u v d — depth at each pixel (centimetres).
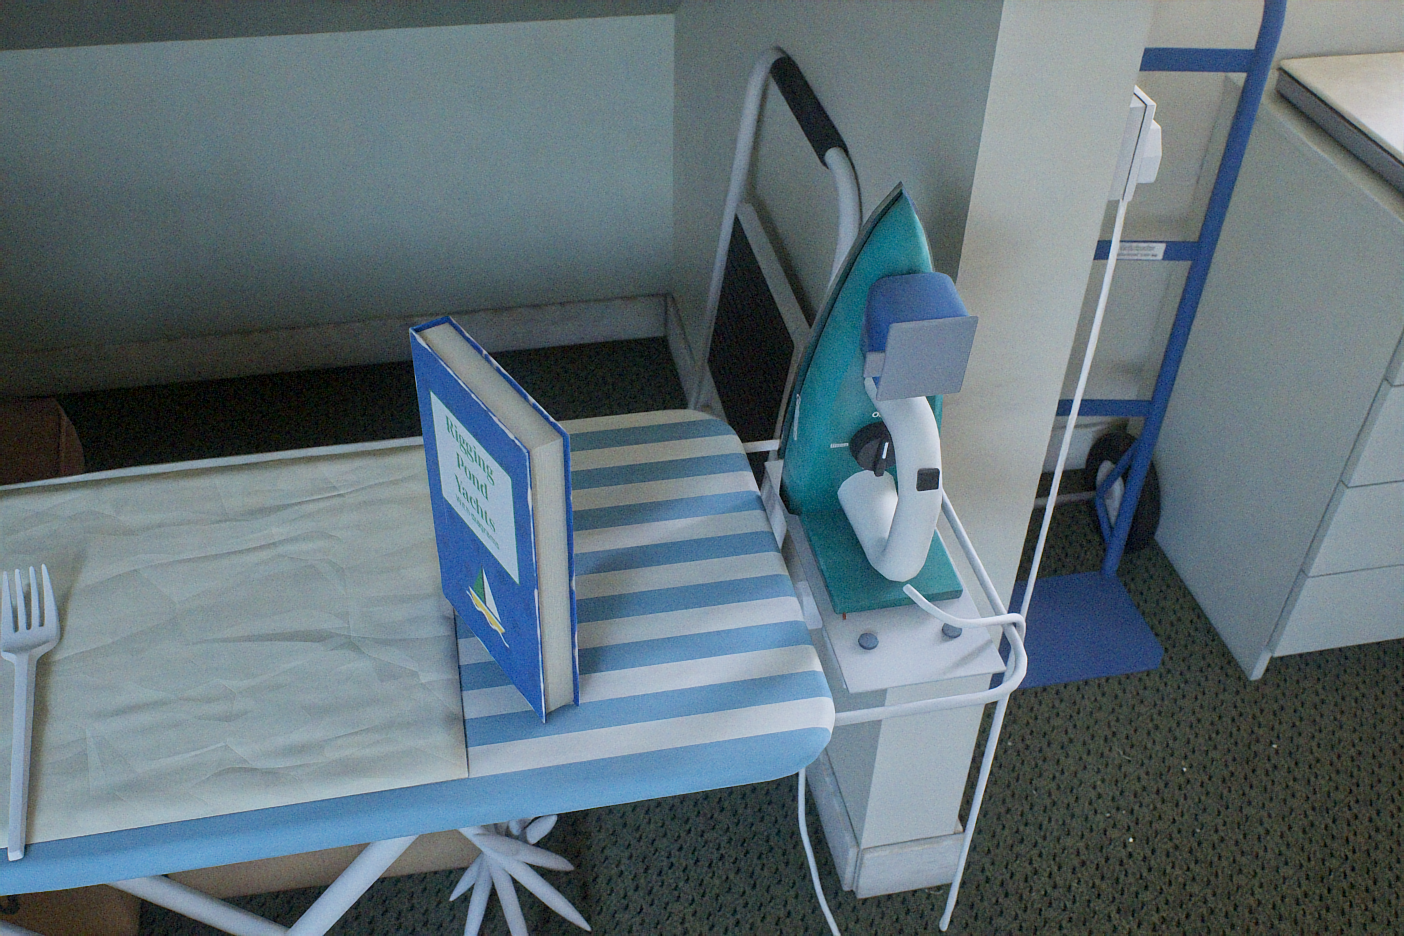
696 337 238.0
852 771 163.7
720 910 167.4
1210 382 199.9
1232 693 196.5
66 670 84.4
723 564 93.3
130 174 222.8
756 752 80.9
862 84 129.9
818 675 85.9
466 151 232.1
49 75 209.9
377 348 252.4
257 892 167.4
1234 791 183.1
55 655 85.4
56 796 77.2
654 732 81.9
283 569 91.8
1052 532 222.5
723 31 188.1
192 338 243.4
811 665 86.4
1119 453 209.9
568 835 175.3
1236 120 164.0
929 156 114.2
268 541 93.9
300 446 235.3
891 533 87.9
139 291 236.7
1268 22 155.8
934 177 113.6
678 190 239.2
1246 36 187.7
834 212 144.2
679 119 230.2
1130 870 173.1
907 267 82.6
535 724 82.2
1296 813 180.5
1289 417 181.5
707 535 95.6
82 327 238.9
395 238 240.0
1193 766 186.2
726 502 98.3
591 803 79.4
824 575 93.6
